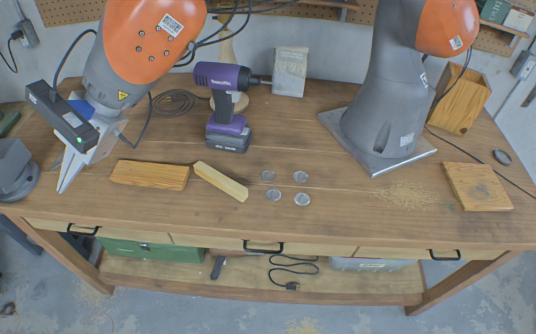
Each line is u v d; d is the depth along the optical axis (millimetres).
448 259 705
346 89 969
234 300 1394
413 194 686
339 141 788
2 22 801
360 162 731
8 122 946
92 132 329
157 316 1323
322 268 1302
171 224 613
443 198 685
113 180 672
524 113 1001
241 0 778
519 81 878
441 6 404
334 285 1252
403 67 600
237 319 1337
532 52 781
